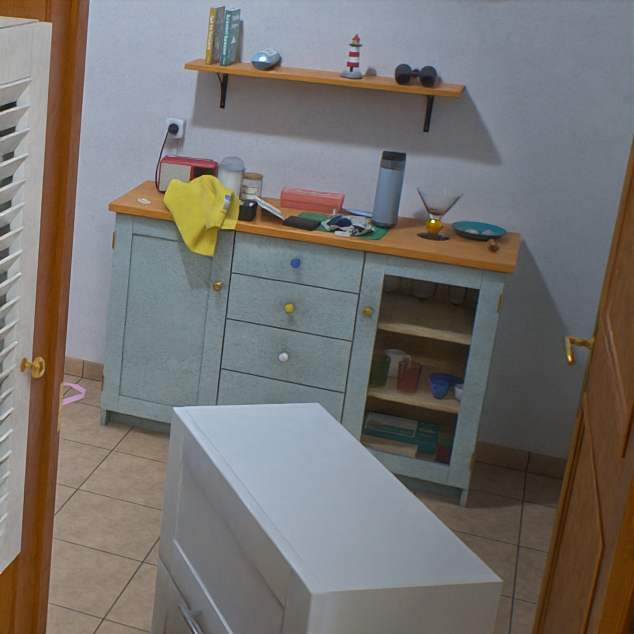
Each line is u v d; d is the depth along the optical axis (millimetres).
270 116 4316
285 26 4216
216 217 3995
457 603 2090
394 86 3935
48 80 1628
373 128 4180
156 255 4179
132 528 3733
